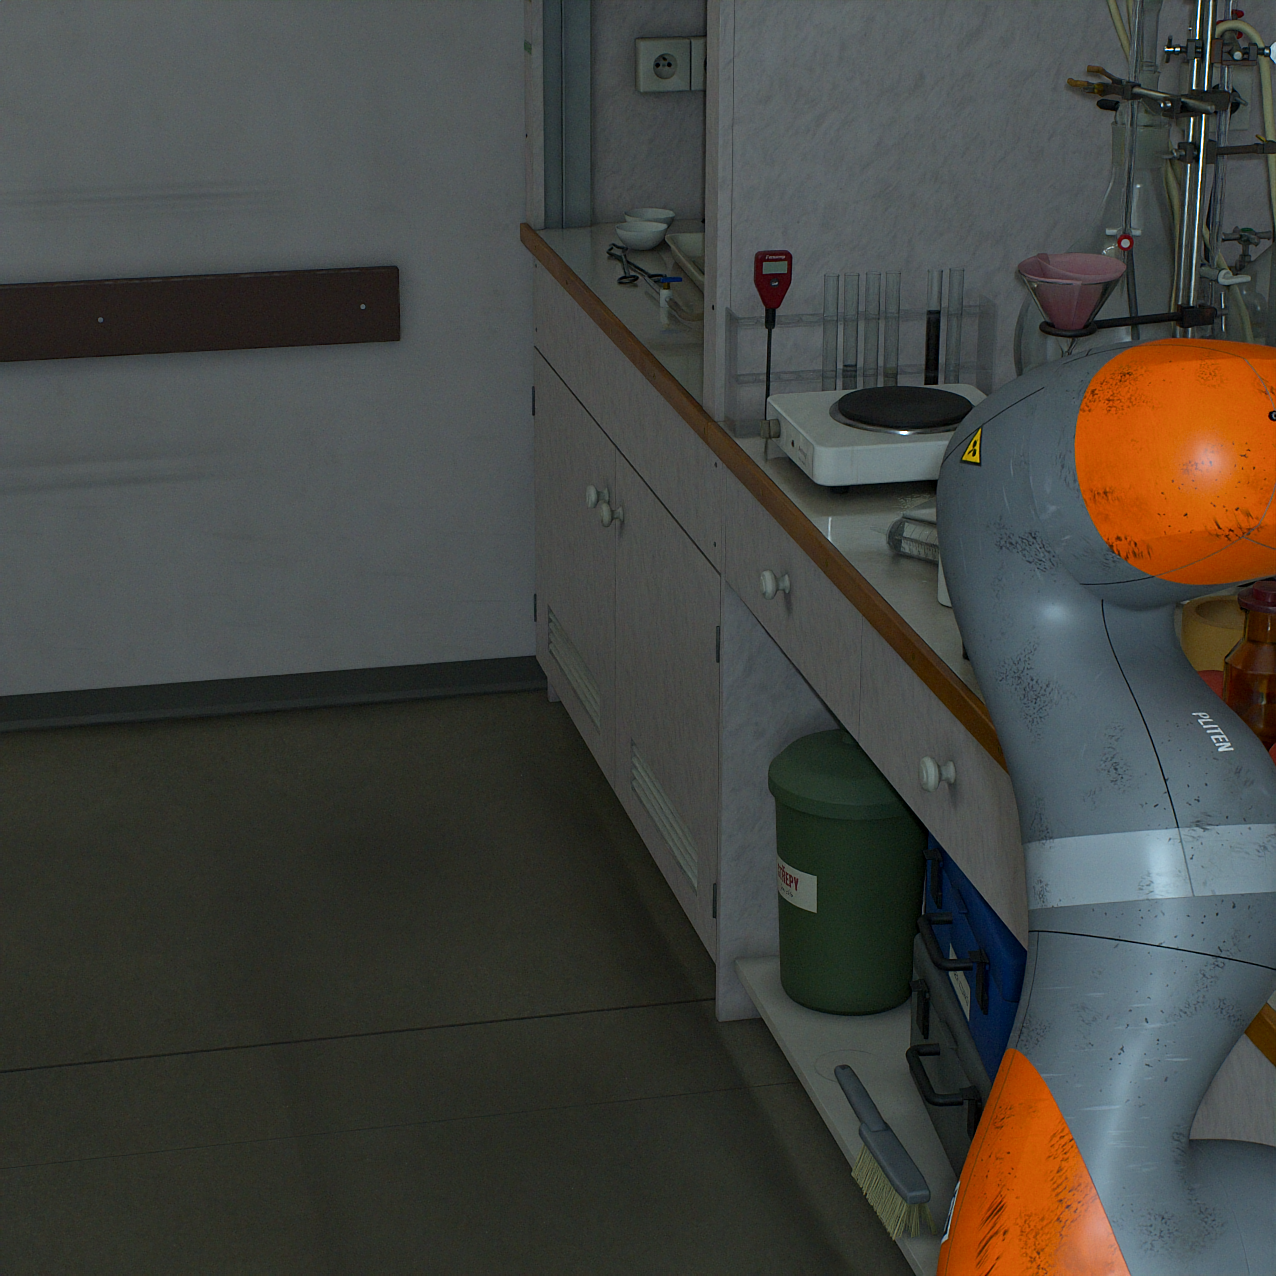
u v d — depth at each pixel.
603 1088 3.823
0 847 4.523
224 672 5.023
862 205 3.690
